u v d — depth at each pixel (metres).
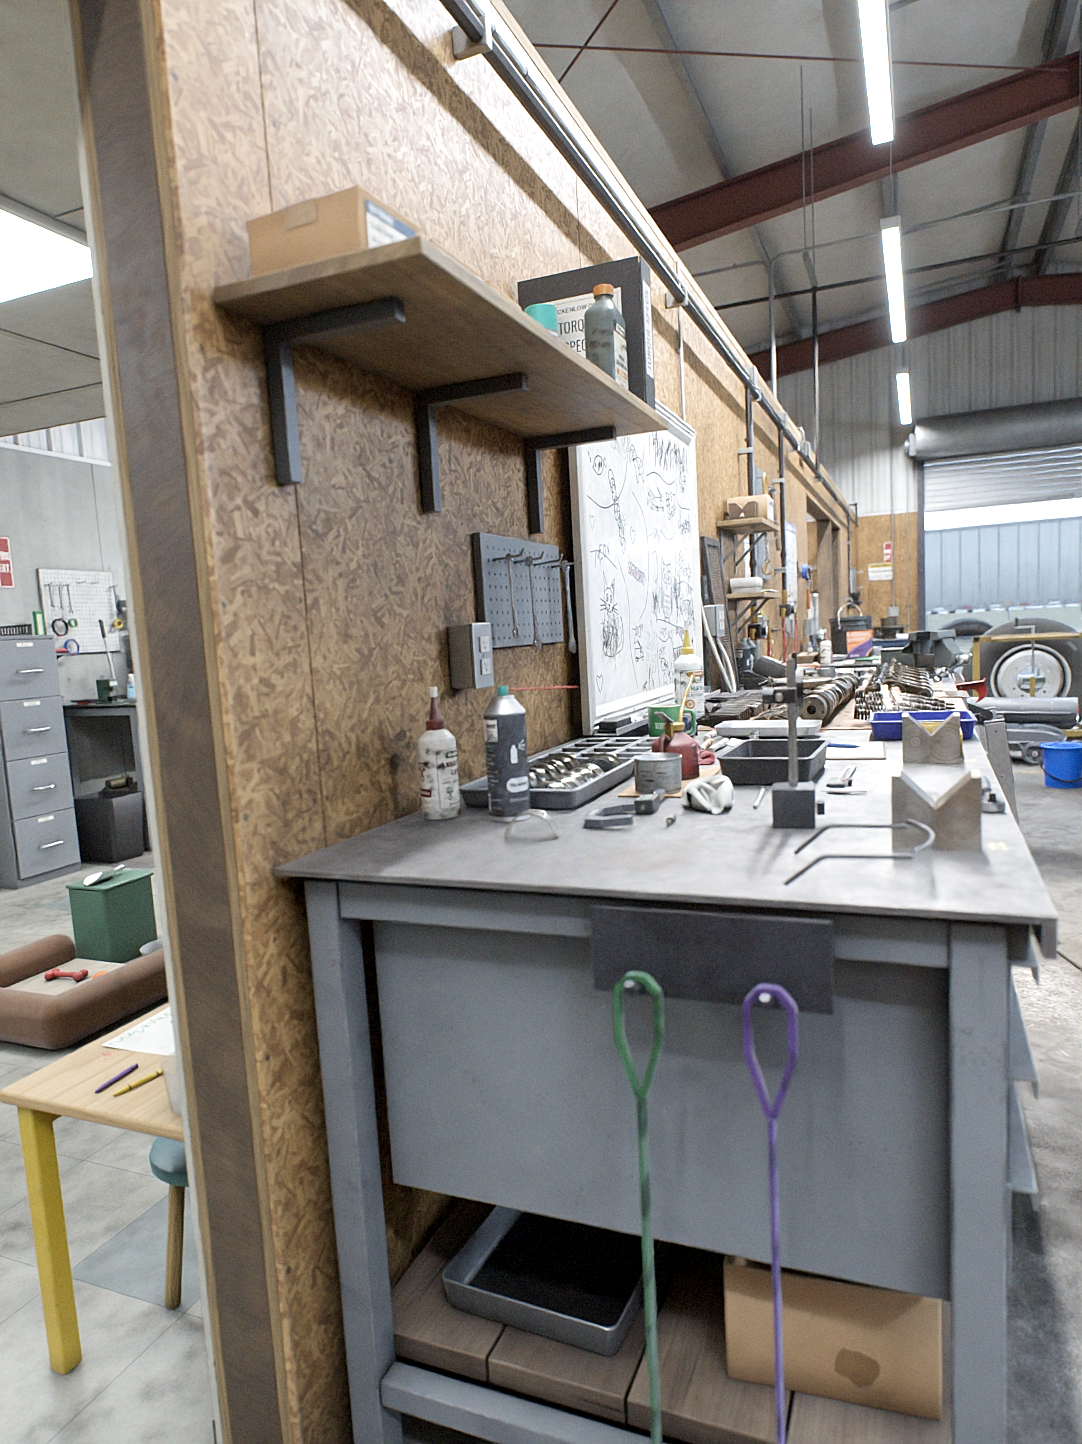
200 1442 1.360
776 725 2.246
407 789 1.488
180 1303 1.653
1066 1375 1.392
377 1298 1.252
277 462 1.184
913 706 2.345
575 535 2.100
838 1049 1.002
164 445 1.091
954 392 11.084
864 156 6.912
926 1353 1.097
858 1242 1.021
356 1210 1.225
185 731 1.135
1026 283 10.566
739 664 3.970
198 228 1.066
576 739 2.128
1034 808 5.274
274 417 1.177
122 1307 1.651
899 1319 1.102
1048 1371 1.401
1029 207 9.104
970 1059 0.898
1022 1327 1.491
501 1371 1.231
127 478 1.120
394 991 1.222
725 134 6.944
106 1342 1.569
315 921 1.189
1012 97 6.505
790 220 8.470
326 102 1.299
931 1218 0.987
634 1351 1.236
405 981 1.213
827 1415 1.121
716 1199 1.081
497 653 1.807
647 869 1.067
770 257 9.364
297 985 1.223
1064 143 7.872
